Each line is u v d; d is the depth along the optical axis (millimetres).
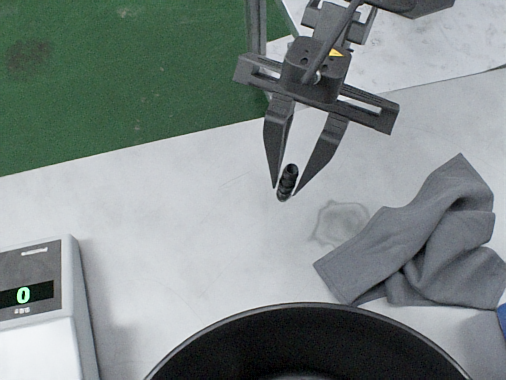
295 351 636
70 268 699
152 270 758
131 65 1794
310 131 811
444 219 735
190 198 786
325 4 520
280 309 512
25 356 615
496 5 1090
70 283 686
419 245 723
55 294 675
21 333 622
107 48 1816
